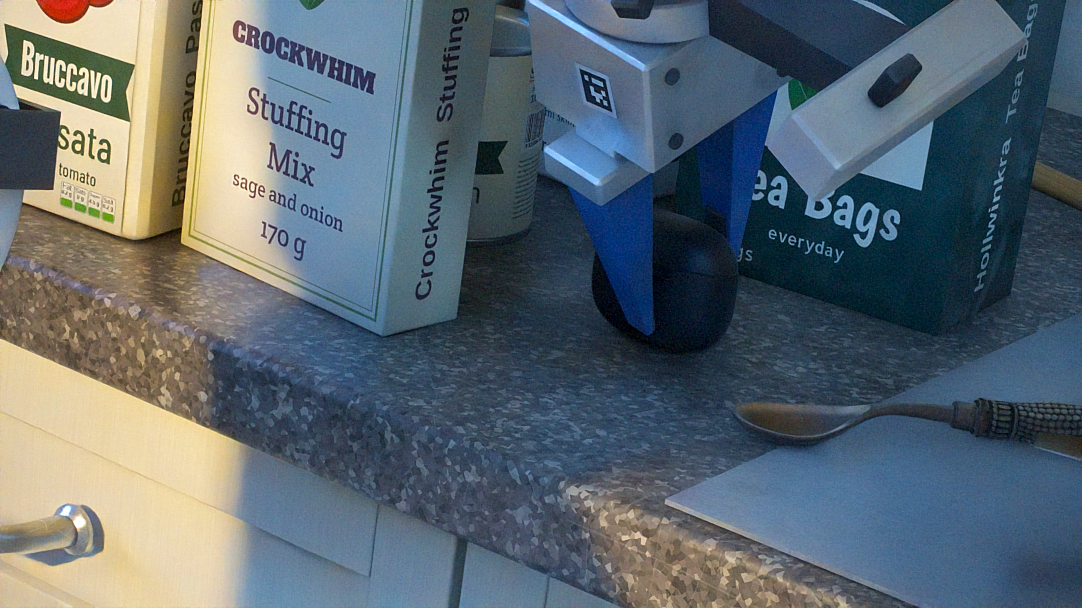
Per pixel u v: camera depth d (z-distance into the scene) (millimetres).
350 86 1124
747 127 1117
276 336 1122
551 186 1336
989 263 1240
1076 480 1080
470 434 1057
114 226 1199
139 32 1172
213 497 1158
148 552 1197
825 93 964
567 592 1063
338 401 1082
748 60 1062
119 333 1142
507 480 1043
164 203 1202
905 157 1201
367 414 1075
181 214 1214
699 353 1161
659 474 1044
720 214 1146
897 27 988
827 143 956
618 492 1025
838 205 1222
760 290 1239
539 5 1054
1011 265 1263
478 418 1072
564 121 1328
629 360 1145
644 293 1129
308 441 1095
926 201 1201
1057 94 1570
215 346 1114
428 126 1115
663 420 1092
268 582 1161
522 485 1039
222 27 1166
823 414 1090
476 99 1130
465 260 1229
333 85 1130
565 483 1030
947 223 1198
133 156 1187
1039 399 1153
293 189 1154
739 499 1026
